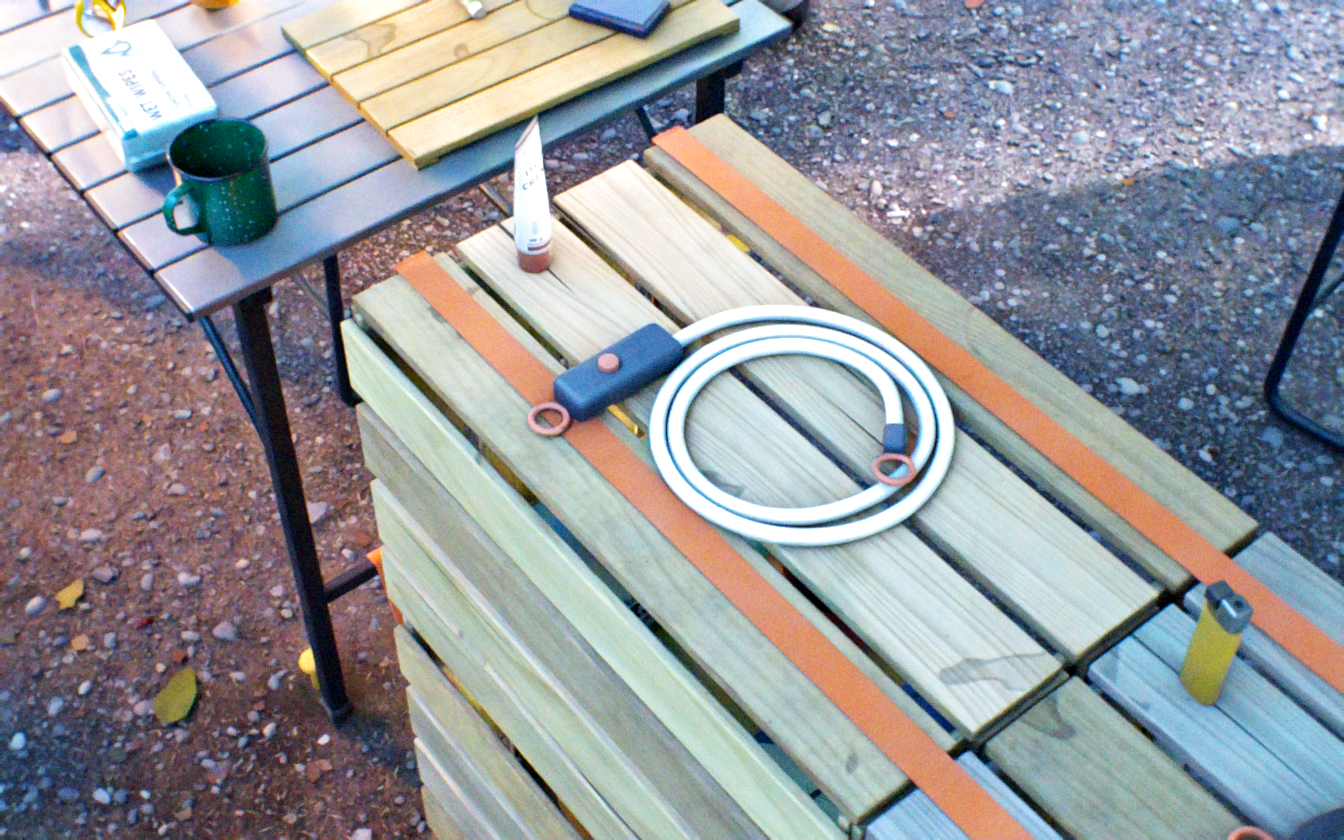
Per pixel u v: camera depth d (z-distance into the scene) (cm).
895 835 90.6
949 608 100.4
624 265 120.5
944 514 105.1
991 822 91.0
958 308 117.2
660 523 104.3
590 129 175.6
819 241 121.4
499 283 118.6
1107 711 95.8
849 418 110.4
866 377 112.8
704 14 184.8
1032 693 97.3
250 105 176.3
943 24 312.6
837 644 98.7
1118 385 252.3
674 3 186.1
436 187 167.9
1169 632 99.4
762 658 98.0
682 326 143.1
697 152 127.9
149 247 161.9
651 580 101.7
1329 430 243.8
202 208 158.9
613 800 117.9
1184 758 94.6
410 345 114.5
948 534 104.1
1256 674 97.5
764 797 97.1
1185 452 243.8
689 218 123.2
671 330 115.6
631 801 115.1
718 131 129.8
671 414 109.3
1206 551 103.1
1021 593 101.2
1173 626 99.7
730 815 102.4
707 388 112.1
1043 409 111.0
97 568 228.5
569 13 183.9
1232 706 96.1
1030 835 90.5
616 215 123.3
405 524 127.1
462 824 153.3
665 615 100.0
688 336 113.9
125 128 166.4
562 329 115.6
